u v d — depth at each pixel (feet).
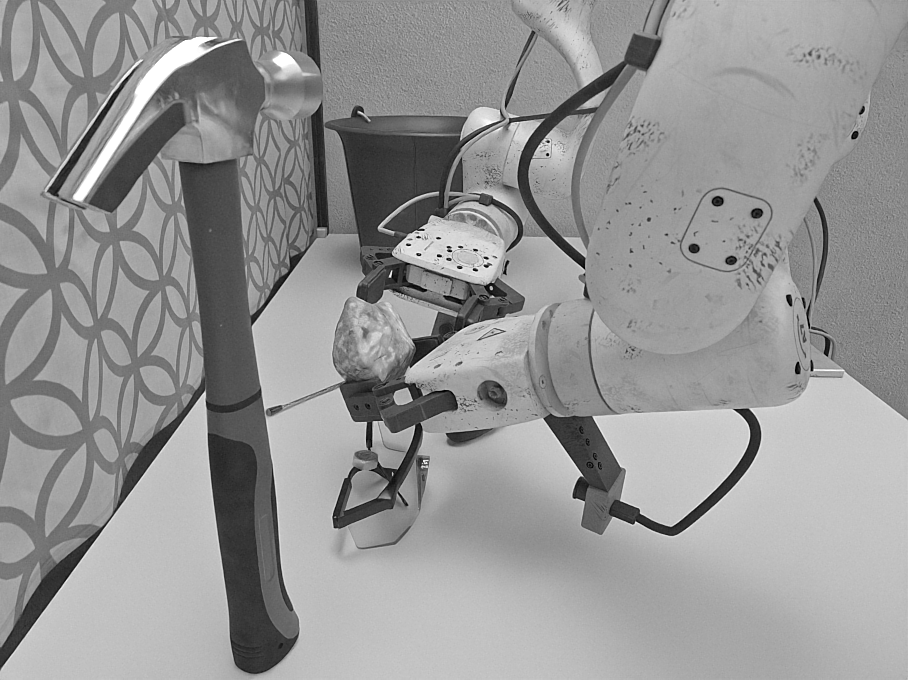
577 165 1.091
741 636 1.361
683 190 0.831
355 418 1.683
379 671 1.268
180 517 1.683
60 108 1.502
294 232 3.934
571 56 2.214
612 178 0.898
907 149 4.433
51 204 1.430
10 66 1.286
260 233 3.135
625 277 0.942
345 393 1.664
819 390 2.414
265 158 3.243
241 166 2.827
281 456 1.950
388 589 1.466
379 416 1.632
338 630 1.358
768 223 0.819
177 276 2.146
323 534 1.632
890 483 1.876
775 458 1.987
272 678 1.249
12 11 1.302
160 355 2.032
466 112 4.344
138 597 1.431
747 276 0.873
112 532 1.625
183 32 2.225
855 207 4.578
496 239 2.263
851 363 5.022
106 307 1.736
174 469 1.879
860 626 1.391
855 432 2.138
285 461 1.926
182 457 1.936
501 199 2.449
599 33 4.167
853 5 0.734
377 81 4.273
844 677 1.274
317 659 1.291
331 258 3.919
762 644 1.343
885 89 4.291
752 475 1.901
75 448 1.531
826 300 4.833
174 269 2.120
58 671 1.256
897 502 1.794
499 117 2.409
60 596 1.430
